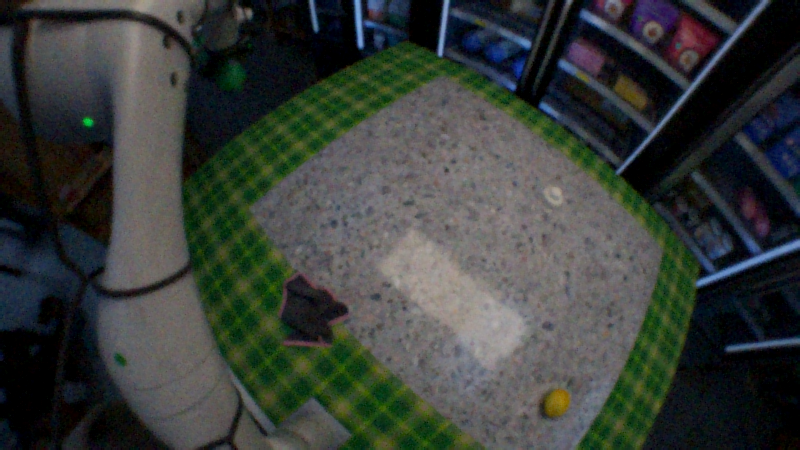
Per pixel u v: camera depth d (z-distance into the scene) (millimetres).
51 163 556
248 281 583
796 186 331
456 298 591
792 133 288
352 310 571
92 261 1324
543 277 616
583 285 607
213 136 1910
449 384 508
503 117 852
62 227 1429
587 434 436
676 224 830
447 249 640
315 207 675
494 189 719
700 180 634
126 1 53
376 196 694
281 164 734
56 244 65
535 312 578
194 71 2495
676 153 671
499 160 764
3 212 842
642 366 502
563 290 602
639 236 677
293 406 468
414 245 641
